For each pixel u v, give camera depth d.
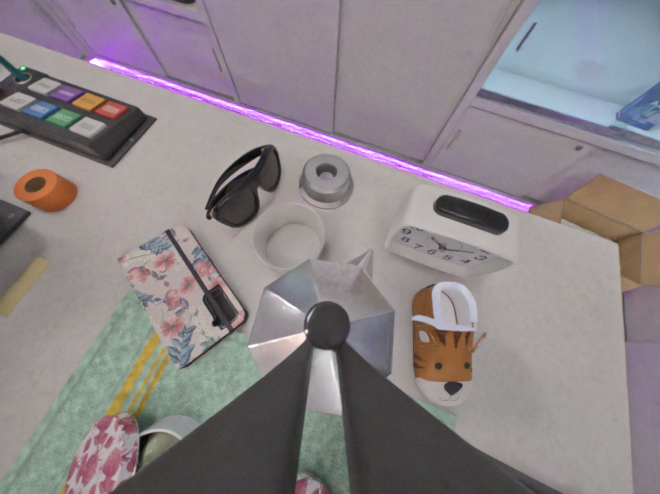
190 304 0.256
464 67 0.829
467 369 0.242
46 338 0.257
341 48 0.923
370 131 1.232
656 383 0.852
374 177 0.354
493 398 0.258
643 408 0.861
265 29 0.946
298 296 0.150
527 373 0.269
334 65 0.974
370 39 0.859
